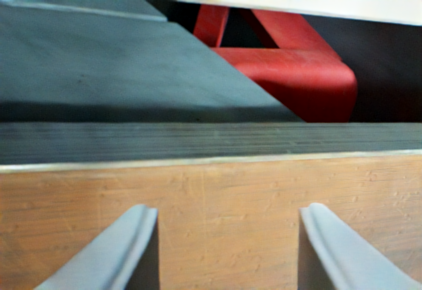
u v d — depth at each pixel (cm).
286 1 22.1
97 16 45.2
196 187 29.6
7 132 25.8
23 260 26.1
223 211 31.3
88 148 26.9
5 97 33.3
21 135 26.0
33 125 26.8
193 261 31.6
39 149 25.6
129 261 7.7
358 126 38.2
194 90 41.5
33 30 40.2
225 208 31.3
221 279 33.3
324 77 80.6
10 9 41.4
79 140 27.1
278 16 87.6
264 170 31.7
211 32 100.5
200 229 30.9
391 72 93.8
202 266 32.1
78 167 25.9
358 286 7.1
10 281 26.2
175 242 30.4
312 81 79.7
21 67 36.2
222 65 46.1
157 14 49.4
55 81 36.3
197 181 29.5
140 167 27.6
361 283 7.2
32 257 26.3
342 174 35.2
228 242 32.4
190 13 124.3
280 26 85.8
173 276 31.3
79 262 7.5
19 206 24.9
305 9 22.8
